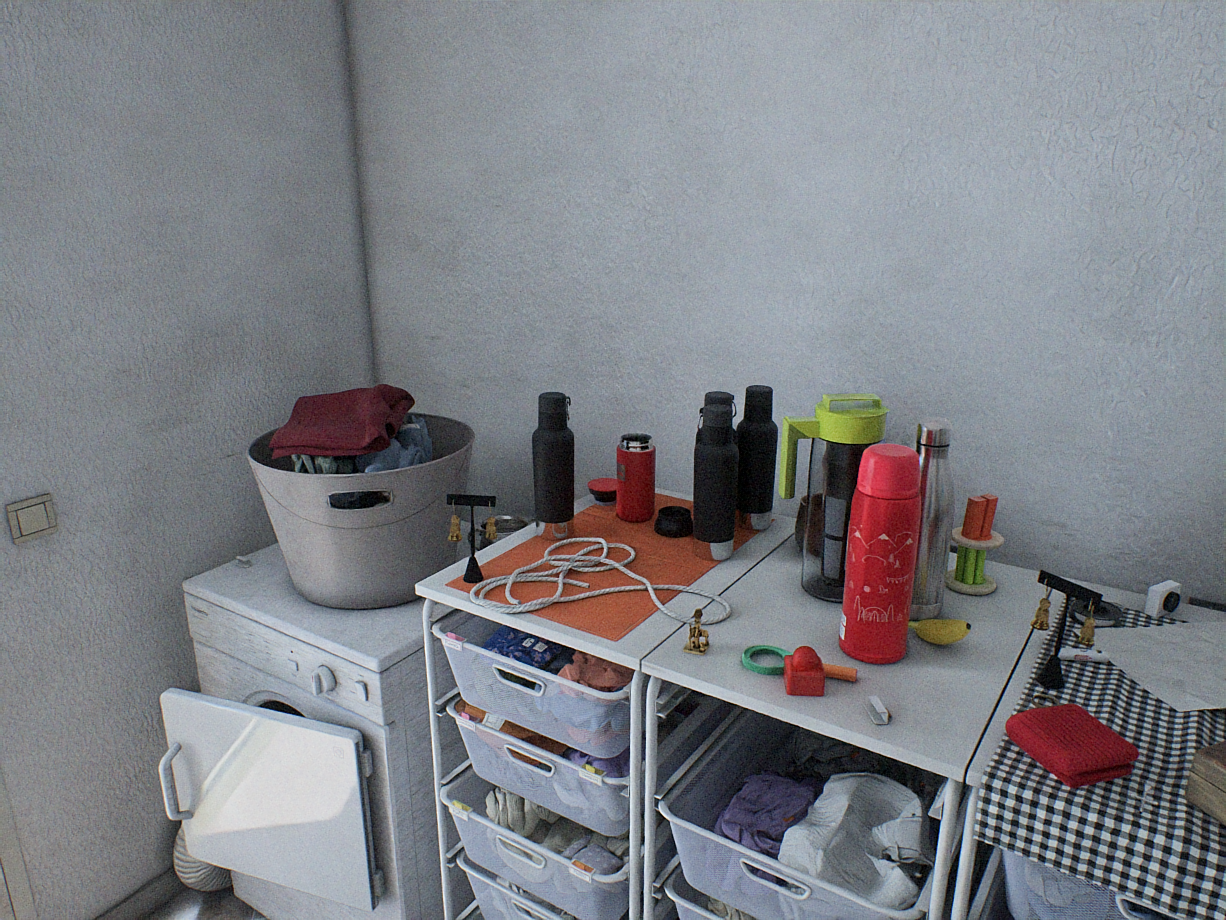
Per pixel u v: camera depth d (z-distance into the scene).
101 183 1.815
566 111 1.944
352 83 2.261
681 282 1.899
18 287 1.723
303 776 1.765
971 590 1.448
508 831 1.506
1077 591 1.154
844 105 1.624
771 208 1.749
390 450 1.794
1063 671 1.236
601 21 1.843
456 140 2.128
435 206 2.217
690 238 1.861
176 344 2.004
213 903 2.218
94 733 2.004
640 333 1.987
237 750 1.808
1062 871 1.000
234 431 2.163
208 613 1.923
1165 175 1.390
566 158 1.974
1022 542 1.653
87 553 1.921
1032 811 1.003
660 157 1.850
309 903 2.017
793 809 1.397
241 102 2.032
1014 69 1.464
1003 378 1.597
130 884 2.143
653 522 1.741
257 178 2.097
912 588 1.350
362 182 2.331
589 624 1.366
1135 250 1.438
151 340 1.956
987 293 1.575
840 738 1.124
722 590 1.472
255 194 2.100
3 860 1.884
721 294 1.855
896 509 1.184
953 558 1.582
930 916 1.126
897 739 1.097
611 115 1.887
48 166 1.730
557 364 2.136
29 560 1.826
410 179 2.238
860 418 1.329
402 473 1.702
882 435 1.356
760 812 1.399
